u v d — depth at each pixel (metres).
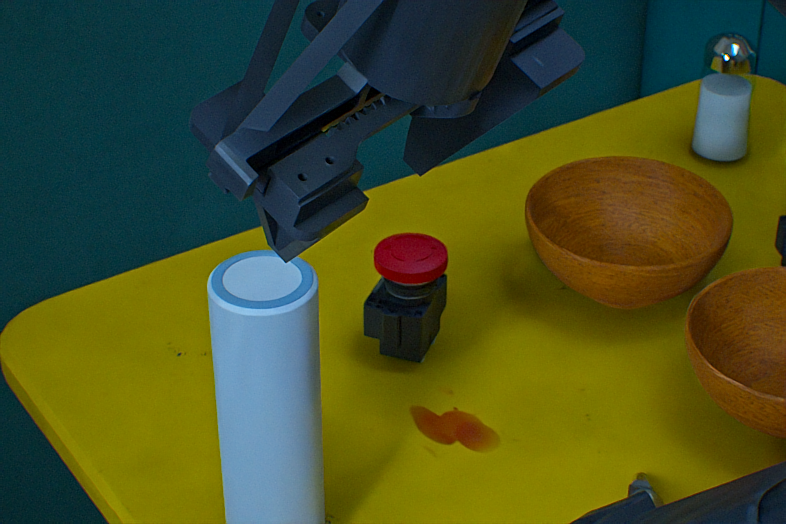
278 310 0.708
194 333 0.955
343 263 1.014
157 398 0.907
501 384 0.919
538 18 0.611
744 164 1.113
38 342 0.947
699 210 0.997
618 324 0.965
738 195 1.081
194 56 1.354
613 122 1.157
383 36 0.533
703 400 0.908
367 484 0.852
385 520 0.830
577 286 0.945
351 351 0.943
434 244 0.914
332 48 0.517
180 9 1.324
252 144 0.528
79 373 0.924
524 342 0.950
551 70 0.609
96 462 0.863
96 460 0.864
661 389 0.916
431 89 0.546
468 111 0.564
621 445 0.877
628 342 0.951
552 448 0.875
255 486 0.762
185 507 0.836
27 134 1.291
